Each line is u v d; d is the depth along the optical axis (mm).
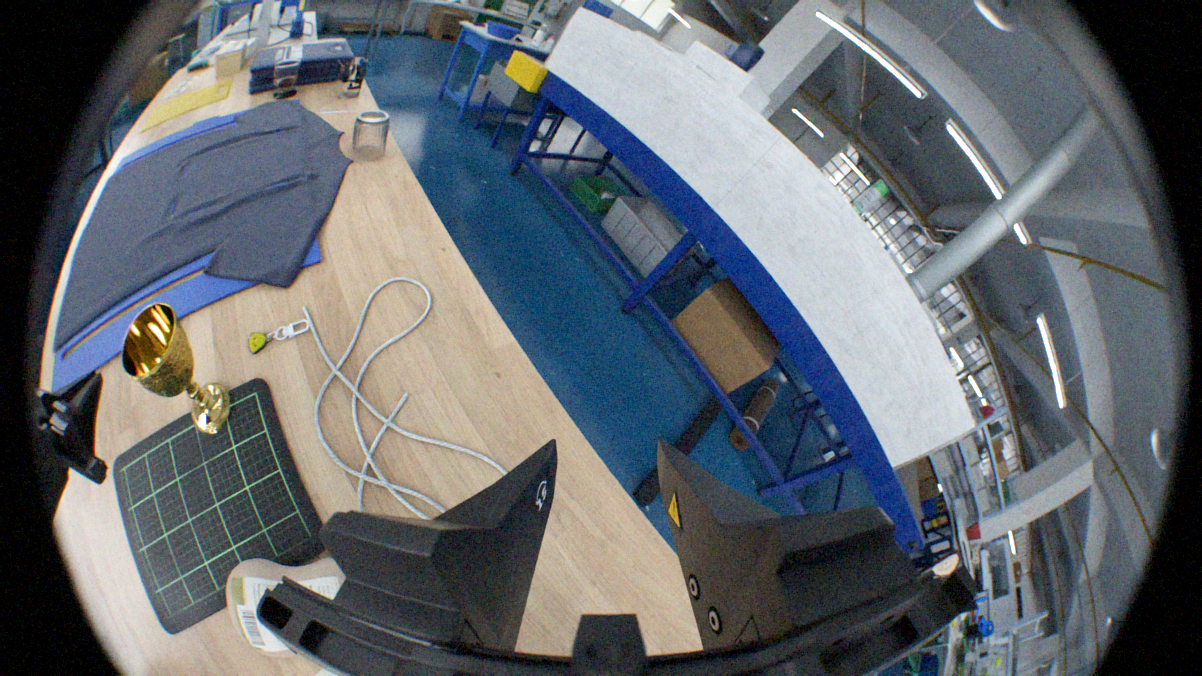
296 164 378
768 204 1185
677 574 414
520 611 75
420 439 338
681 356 2053
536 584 321
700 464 1671
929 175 4718
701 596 73
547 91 1613
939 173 4097
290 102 419
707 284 2793
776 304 1328
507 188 2044
